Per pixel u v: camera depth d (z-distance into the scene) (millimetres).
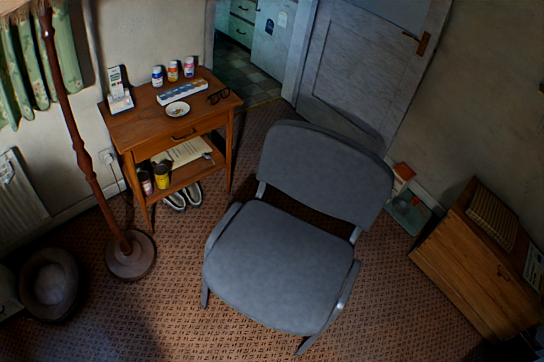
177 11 1176
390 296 1534
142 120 1161
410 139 1899
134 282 1382
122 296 1320
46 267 1257
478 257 1295
